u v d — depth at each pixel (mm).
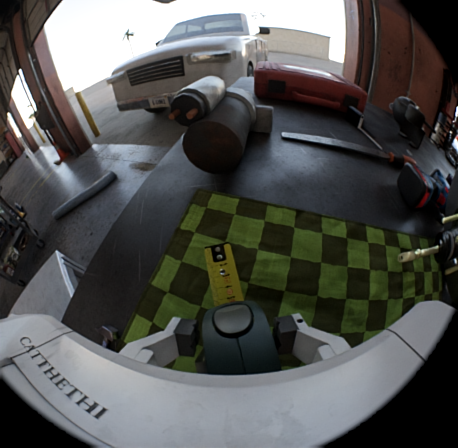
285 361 82
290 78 339
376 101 575
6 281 921
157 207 208
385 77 416
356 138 260
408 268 86
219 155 191
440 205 83
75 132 2253
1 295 747
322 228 156
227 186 215
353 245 134
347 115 305
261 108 253
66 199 1755
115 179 1819
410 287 70
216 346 60
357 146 225
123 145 2355
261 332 62
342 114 339
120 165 1995
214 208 195
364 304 91
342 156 227
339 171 206
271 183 209
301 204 182
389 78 398
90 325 114
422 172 104
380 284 95
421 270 71
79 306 128
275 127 301
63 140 2456
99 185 1663
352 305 96
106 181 1712
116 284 147
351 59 536
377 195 165
